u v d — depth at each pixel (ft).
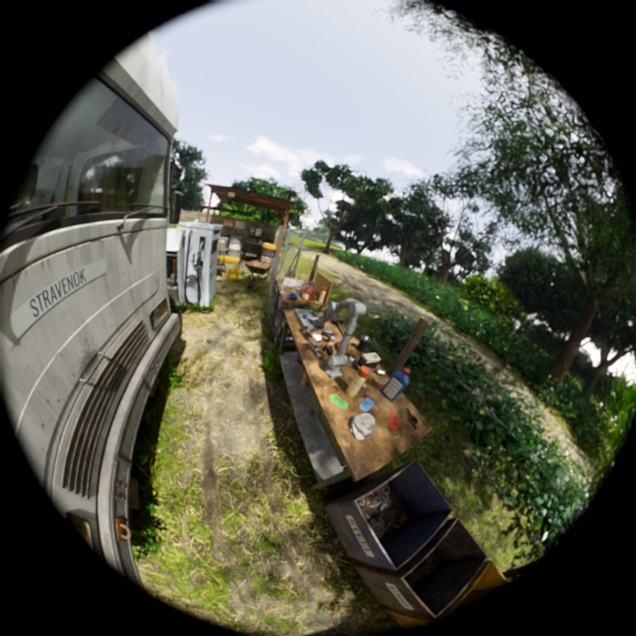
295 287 7.418
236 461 2.815
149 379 2.340
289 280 7.446
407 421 2.452
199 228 6.156
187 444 2.598
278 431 4.006
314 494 2.593
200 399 3.908
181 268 6.780
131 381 1.805
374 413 2.516
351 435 2.043
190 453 2.443
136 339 2.131
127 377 1.716
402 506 2.050
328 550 1.263
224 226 19.457
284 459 3.294
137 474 1.159
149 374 2.371
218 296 10.058
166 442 2.318
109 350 1.311
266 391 5.171
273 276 8.789
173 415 3.040
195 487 1.786
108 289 1.281
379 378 3.444
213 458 2.628
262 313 9.939
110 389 1.163
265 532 1.455
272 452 3.376
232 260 18.903
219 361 5.548
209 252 6.947
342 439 1.955
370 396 2.880
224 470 2.484
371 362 3.350
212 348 5.974
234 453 2.981
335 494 2.668
